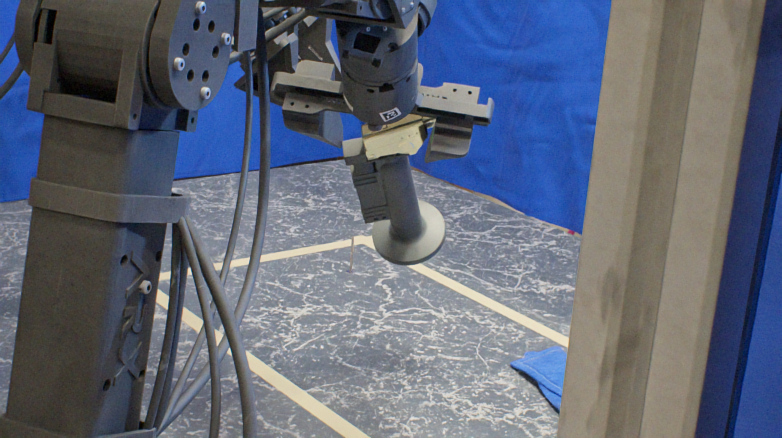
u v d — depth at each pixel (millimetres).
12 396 594
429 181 1802
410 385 1146
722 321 200
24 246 1422
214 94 595
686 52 202
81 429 581
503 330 1288
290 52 1001
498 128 1719
